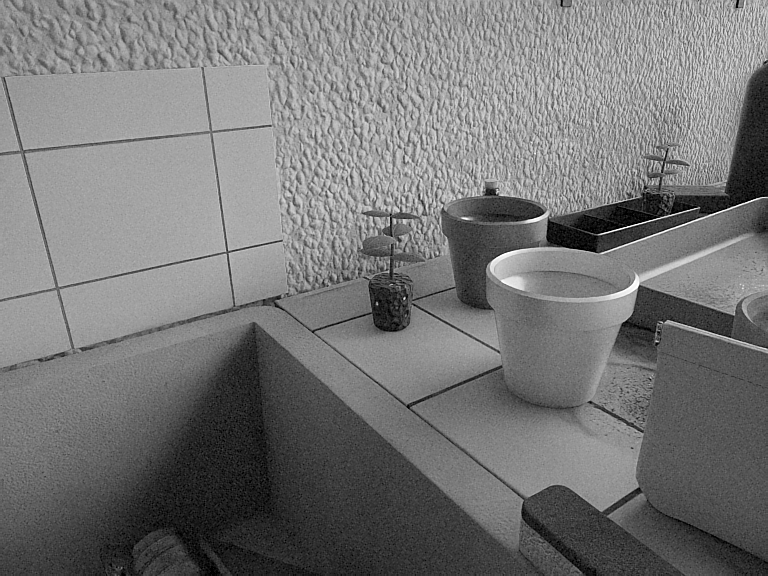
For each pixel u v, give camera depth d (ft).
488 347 1.674
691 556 0.989
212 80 1.705
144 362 1.714
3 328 1.600
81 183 1.597
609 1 2.538
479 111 2.323
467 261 1.845
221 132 1.765
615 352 1.629
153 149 1.673
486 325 1.802
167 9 1.601
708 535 1.029
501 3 2.221
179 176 1.736
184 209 1.775
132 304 1.775
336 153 2.026
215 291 1.912
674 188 2.937
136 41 1.584
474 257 1.820
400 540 1.338
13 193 1.517
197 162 1.753
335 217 2.103
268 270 1.997
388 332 1.776
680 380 0.989
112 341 1.796
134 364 1.699
